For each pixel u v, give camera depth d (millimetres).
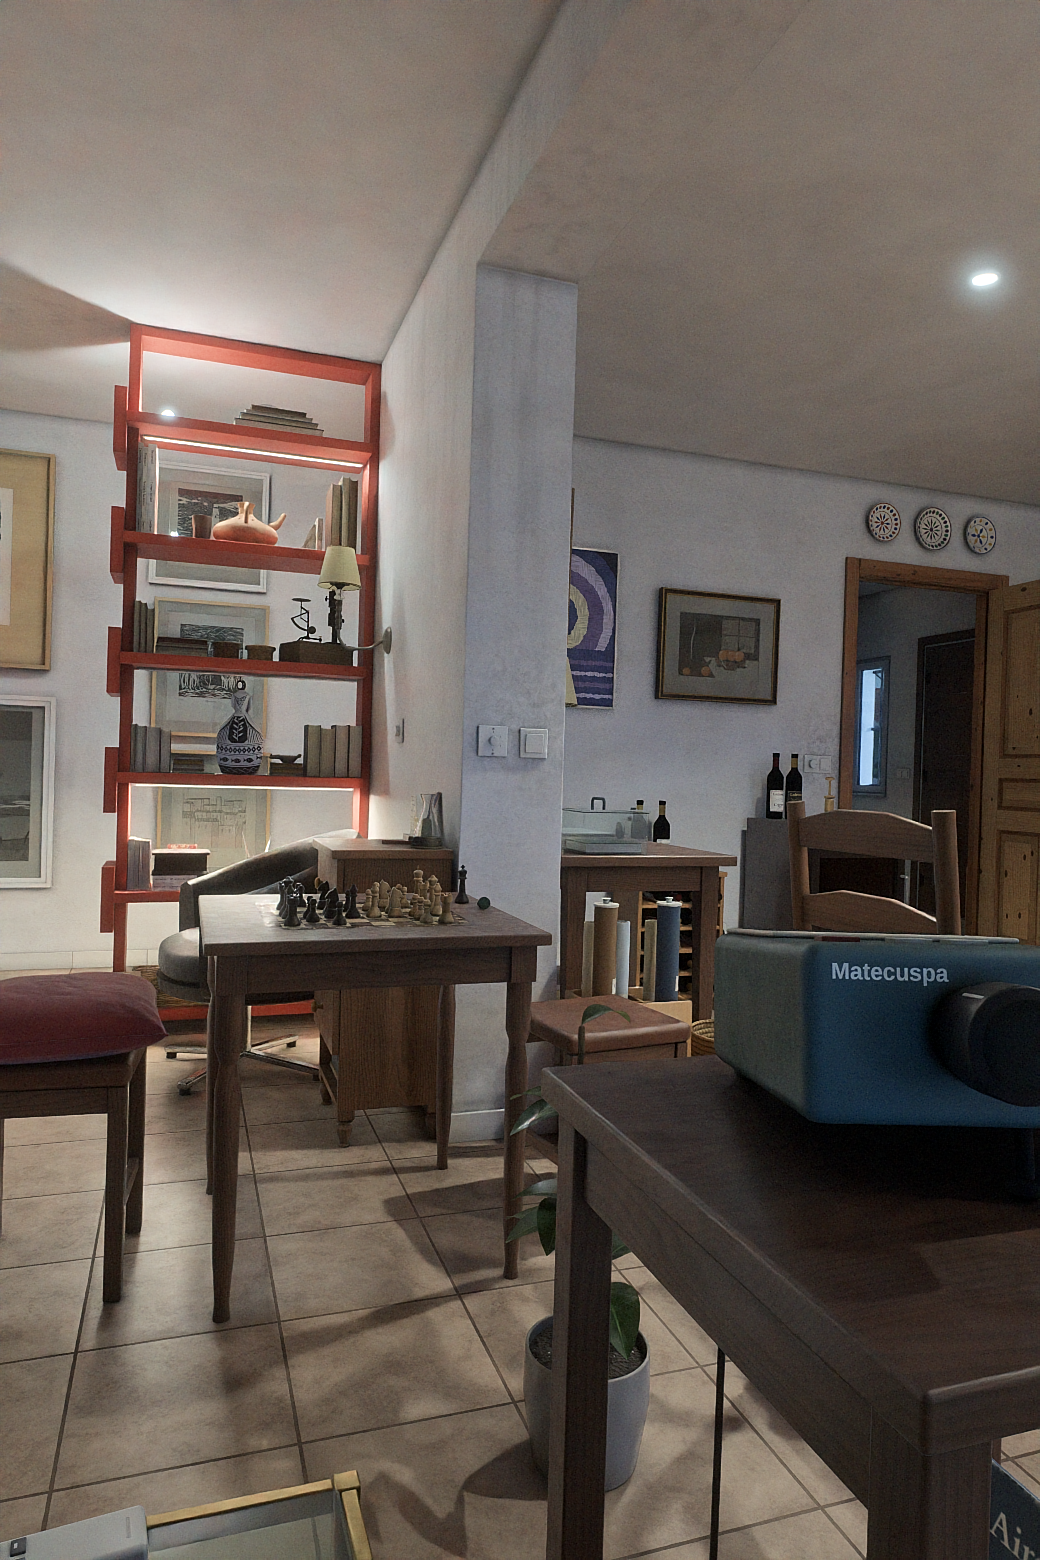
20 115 2507
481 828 2700
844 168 2368
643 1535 1315
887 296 2985
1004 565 5100
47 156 2675
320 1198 2311
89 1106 1835
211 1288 1901
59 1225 2139
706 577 4529
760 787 4641
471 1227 2187
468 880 2690
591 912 4366
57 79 2370
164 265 3244
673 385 3713
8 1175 2387
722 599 4514
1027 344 3280
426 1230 2167
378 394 3984
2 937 4672
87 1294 1867
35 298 3505
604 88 1973
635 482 4403
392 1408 1561
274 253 3147
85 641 4770
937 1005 563
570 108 2036
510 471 2711
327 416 4600
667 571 4463
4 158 2690
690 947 4275
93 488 4772
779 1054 607
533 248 2584
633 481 4400
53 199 2880
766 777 4651
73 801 4764
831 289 2952
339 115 2471
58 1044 1789
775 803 4456
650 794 4452
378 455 3988
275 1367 1658
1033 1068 506
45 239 3104
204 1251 2044
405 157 2632
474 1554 1275
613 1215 706
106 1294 1840
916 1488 404
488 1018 2715
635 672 4418
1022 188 2426
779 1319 478
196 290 3409
